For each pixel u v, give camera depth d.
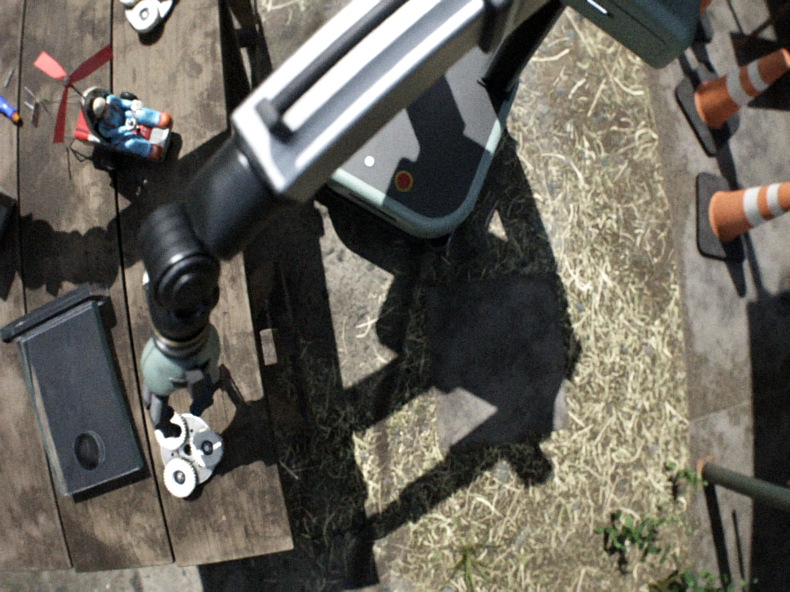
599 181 1.633
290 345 1.185
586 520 1.569
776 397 1.683
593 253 1.616
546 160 1.614
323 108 0.351
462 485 1.528
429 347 1.539
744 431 1.655
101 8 0.687
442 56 0.364
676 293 1.649
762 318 1.689
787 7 1.409
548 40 1.639
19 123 0.662
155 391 0.470
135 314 0.674
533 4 0.379
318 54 0.314
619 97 1.663
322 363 1.500
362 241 1.532
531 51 1.102
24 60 0.666
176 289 0.371
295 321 1.498
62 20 0.678
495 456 1.544
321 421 1.491
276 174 0.355
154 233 0.371
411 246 1.545
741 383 1.662
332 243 1.522
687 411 1.631
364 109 0.350
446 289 1.546
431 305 1.538
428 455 1.521
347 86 0.349
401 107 0.401
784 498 1.182
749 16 1.774
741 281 1.683
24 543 0.628
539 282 1.581
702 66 1.691
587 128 1.639
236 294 0.693
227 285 0.692
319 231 1.519
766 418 1.672
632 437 1.602
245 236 0.382
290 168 0.354
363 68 0.348
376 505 1.496
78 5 0.682
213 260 0.390
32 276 0.655
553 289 1.585
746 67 1.412
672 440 1.620
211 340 0.490
